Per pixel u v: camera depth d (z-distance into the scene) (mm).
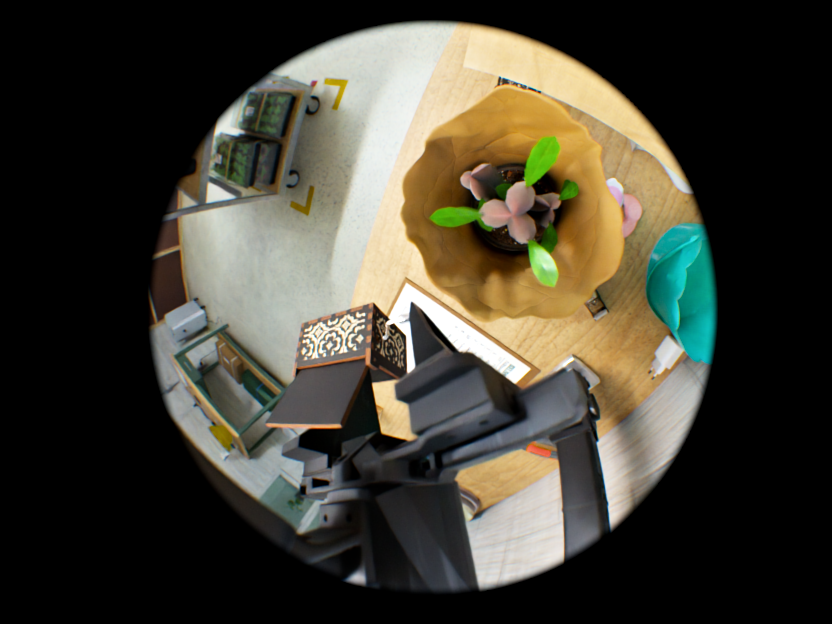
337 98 1109
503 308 199
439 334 140
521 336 429
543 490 536
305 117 1210
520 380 462
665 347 320
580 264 186
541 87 102
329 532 58
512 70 101
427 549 55
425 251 210
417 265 441
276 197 1263
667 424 303
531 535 443
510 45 89
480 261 261
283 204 1523
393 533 60
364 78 1021
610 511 302
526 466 564
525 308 194
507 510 613
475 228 316
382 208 418
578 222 208
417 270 445
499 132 181
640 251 305
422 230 212
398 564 52
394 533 57
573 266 203
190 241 2232
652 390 375
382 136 1146
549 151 81
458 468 82
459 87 296
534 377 449
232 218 1771
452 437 74
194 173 775
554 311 177
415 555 53
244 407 2350
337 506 69
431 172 194
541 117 139
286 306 1915
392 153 1172
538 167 88
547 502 487
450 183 230
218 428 1621
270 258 1769
